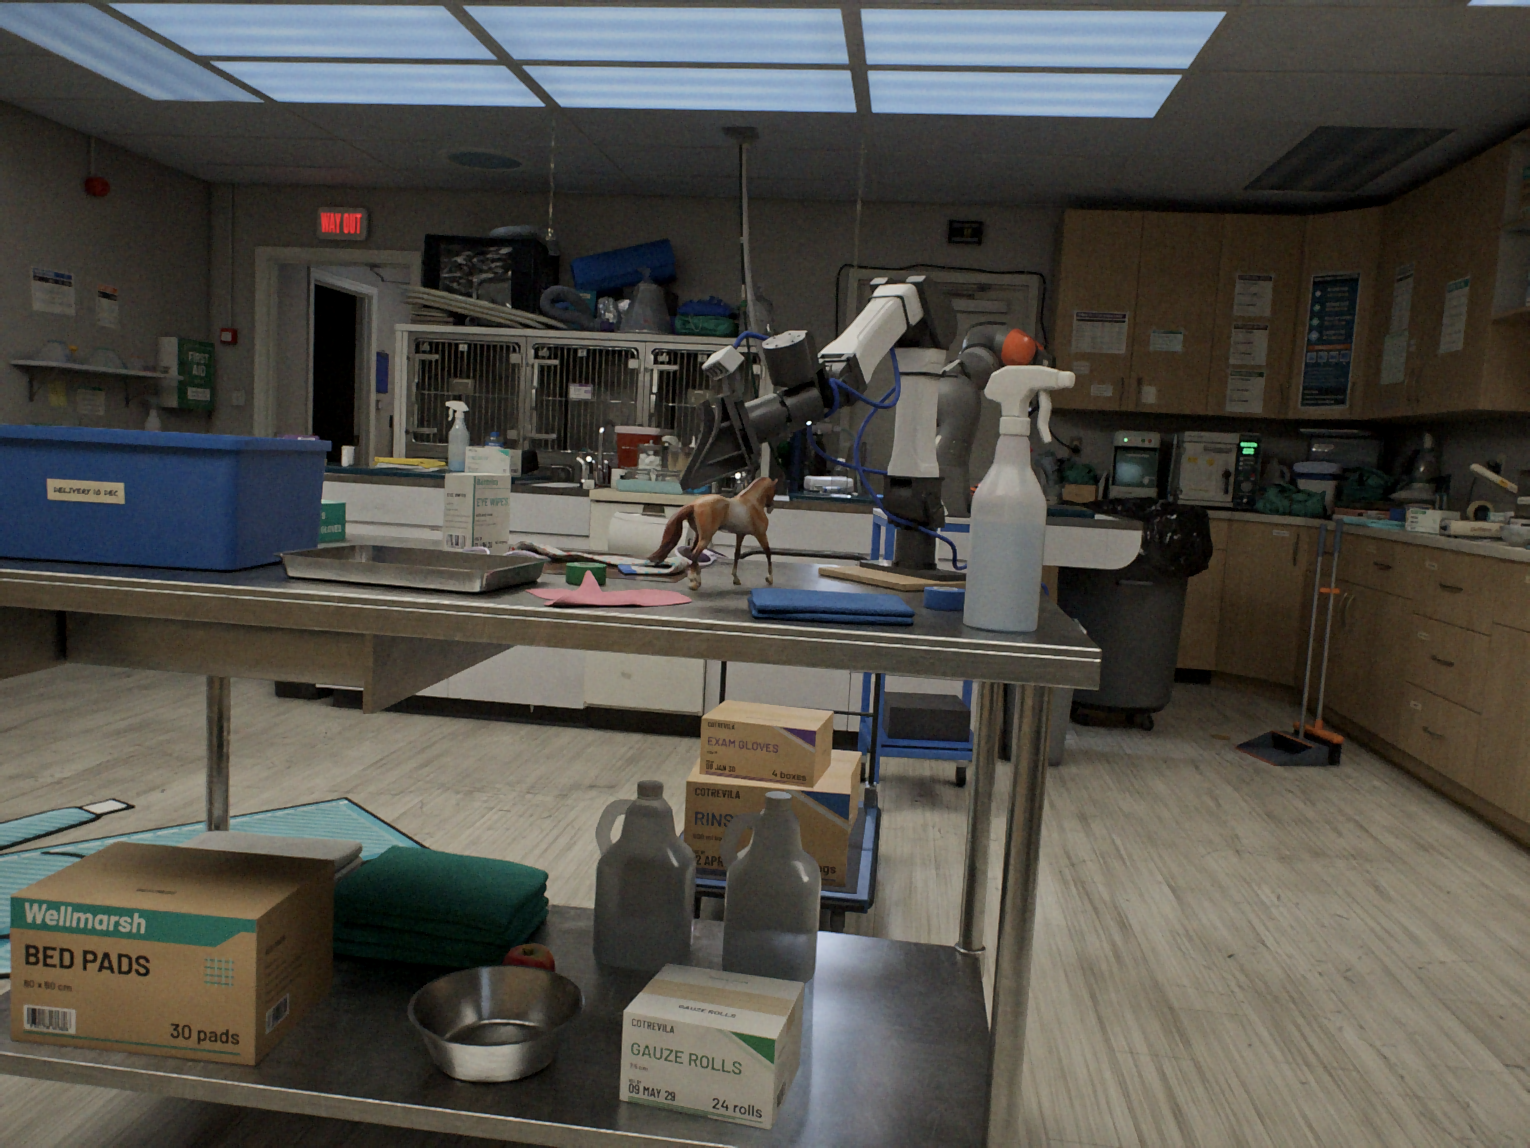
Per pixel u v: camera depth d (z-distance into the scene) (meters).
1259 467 6.003
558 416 6.716
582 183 6.602
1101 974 2.530
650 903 1.829
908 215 6.599
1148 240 6.135
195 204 6.982
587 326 6.094
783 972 1.815
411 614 1.334
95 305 6.194
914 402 1.742
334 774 3.686
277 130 5.792
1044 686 1.291
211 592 1.364
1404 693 4.446
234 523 1.467
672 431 4.796
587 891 2.839
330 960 1.714
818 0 3.755
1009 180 5.996
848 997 1.795
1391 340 5.511
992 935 2.707
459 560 1.596
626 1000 1.746
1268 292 6.082
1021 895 1.314
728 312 5.990
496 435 4.747
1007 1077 1.336
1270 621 5.779
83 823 3.106
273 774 3.651
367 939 1.834
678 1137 1.407
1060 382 1.291
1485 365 4.599
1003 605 1.314
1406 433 6.062
